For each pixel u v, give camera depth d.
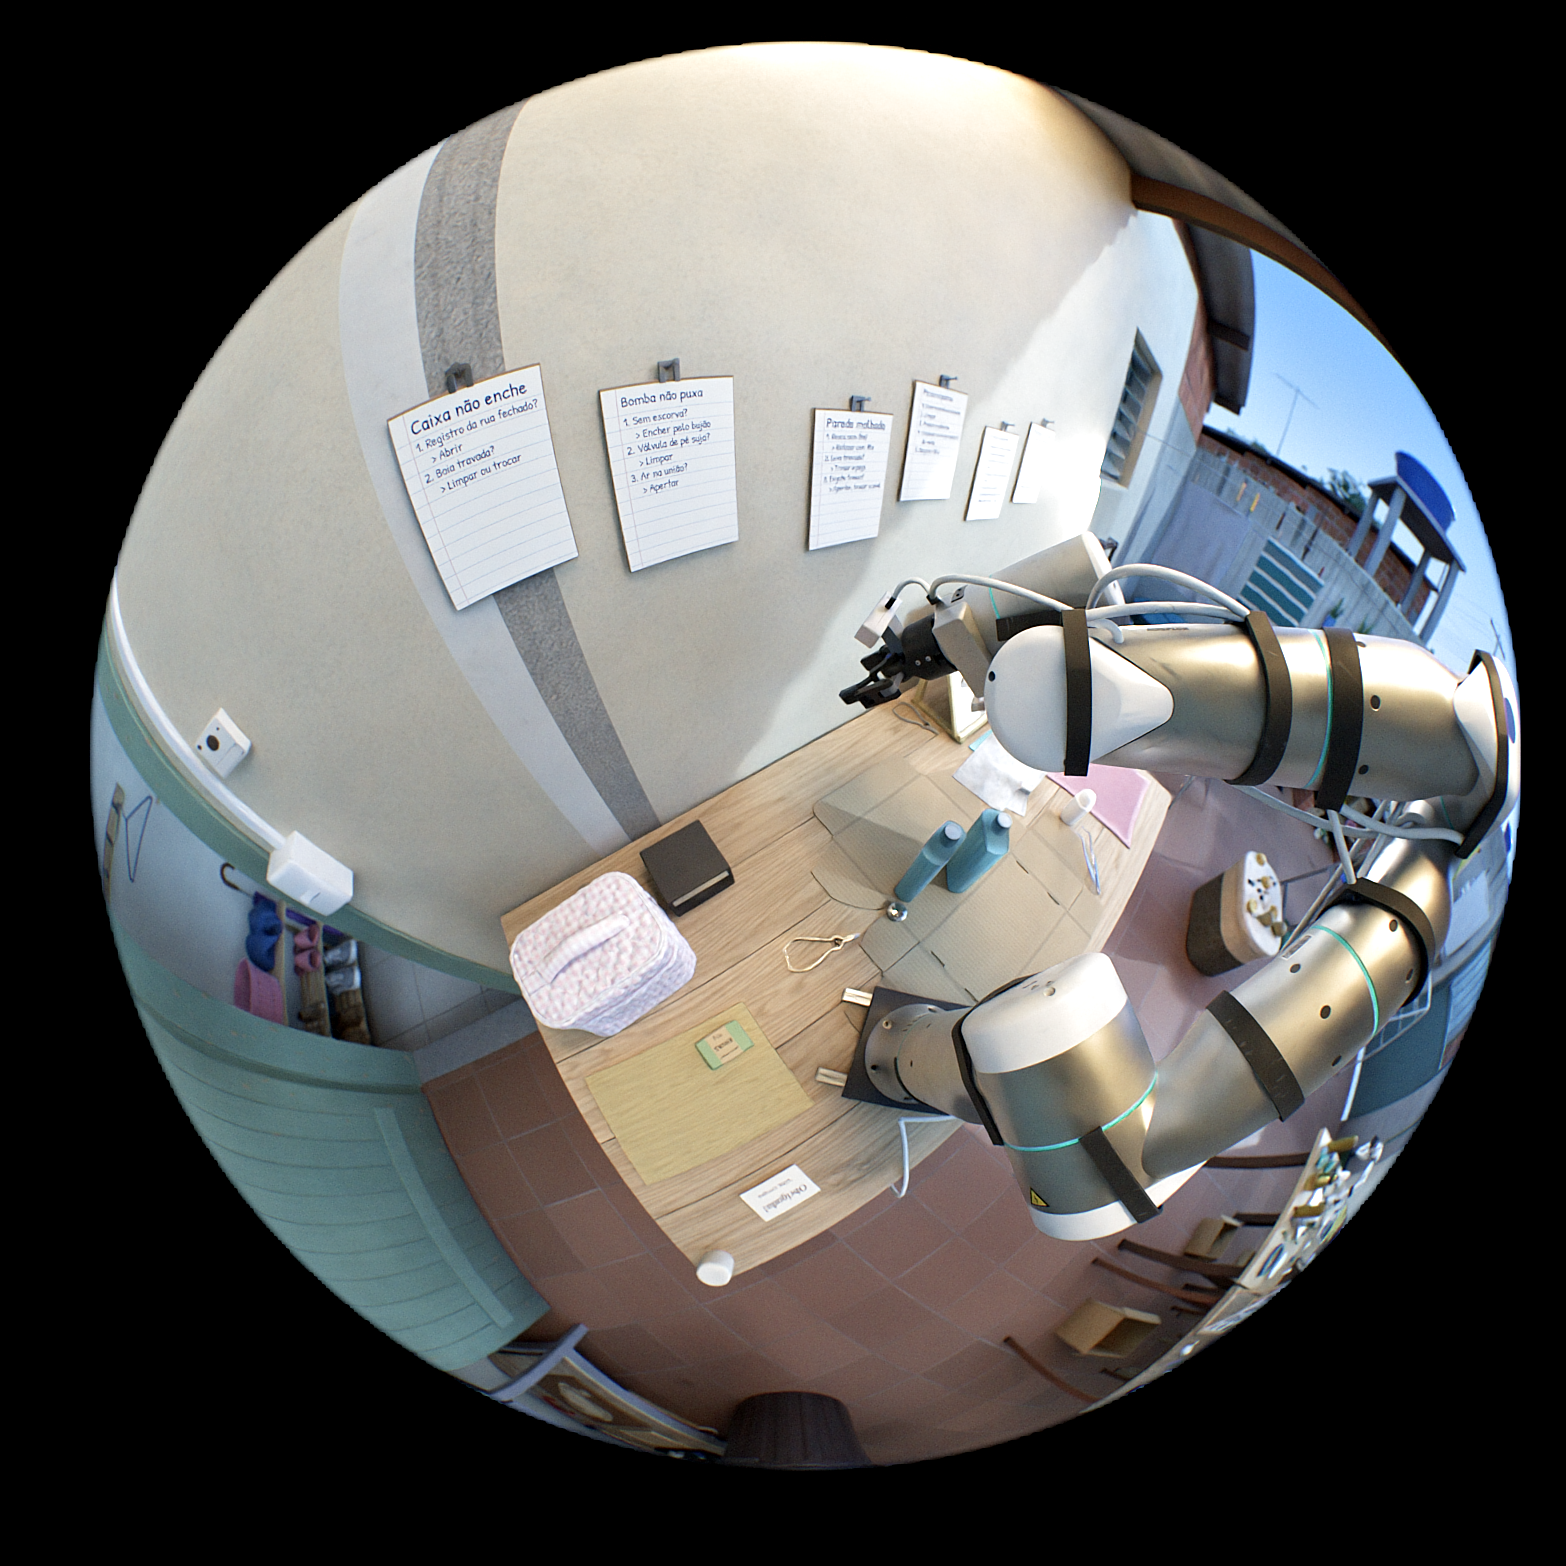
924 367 0.369
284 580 0.114
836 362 0.318
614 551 0.356
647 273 0.152
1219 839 1.642
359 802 0.282
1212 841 1.635
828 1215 0.314
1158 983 1.169
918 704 0.950
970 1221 0.655
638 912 0.471
